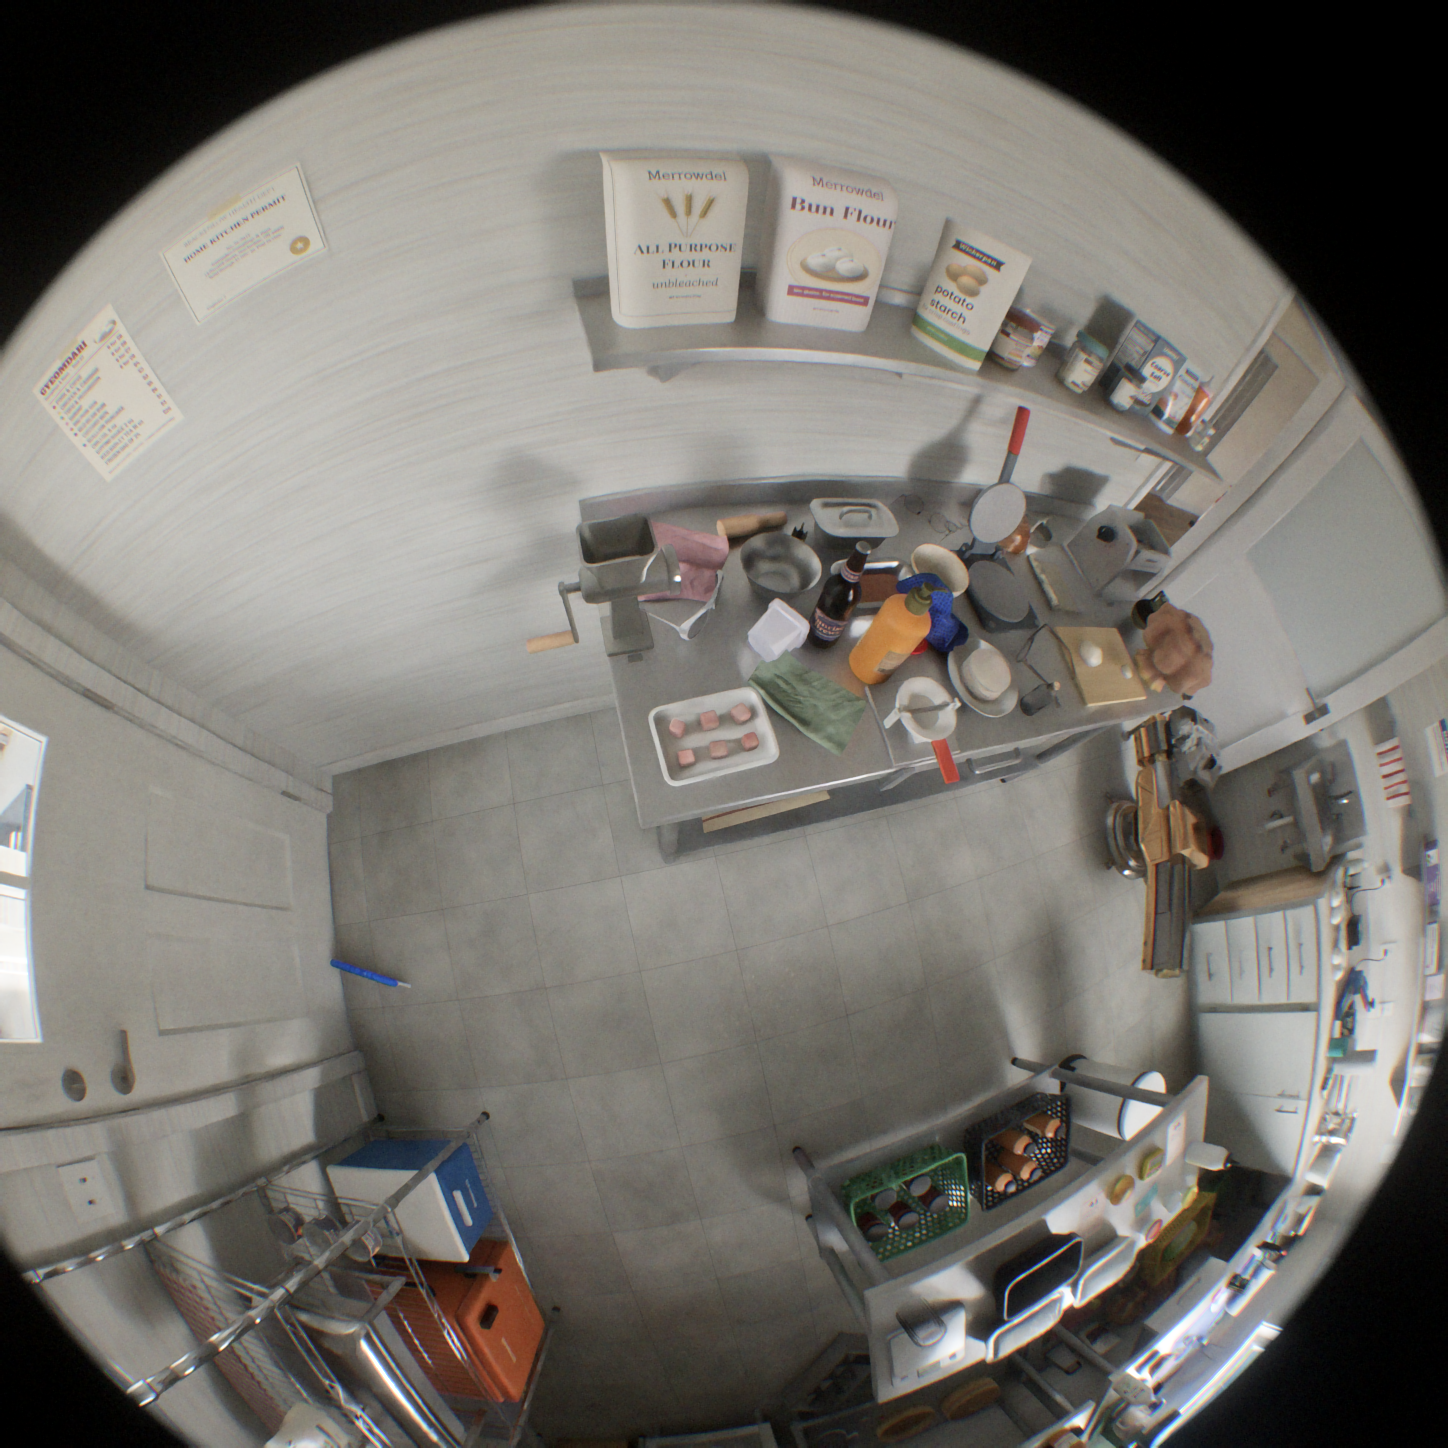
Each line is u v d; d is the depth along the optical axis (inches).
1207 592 45.23
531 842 63.39
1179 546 48.12
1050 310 15.64
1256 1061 33.75
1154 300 10.03
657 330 15.42
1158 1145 21.93
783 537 32.07
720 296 14.23
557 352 20.67
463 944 59.86
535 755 66.37
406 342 16.83
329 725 53.13
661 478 32.68
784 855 63.31
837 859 63.22
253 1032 37.15
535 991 58.60
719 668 31.84
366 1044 55.72
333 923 59.36
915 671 32.14
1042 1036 56.26
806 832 64.09
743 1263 48.45
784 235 11.29
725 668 31.85
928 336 15.92
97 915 20.92
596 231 13.34
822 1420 30.65
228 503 20.92
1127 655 33.09
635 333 15.32
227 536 23.31
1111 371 16.81
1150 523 29.39
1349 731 24.93
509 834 63.61
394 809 64.24
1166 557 28.31
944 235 10.52
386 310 14.34
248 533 24.16
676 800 29.60
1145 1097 29.37
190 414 13.30
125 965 22.82
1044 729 31.31
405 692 51.98
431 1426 13.46
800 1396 35.70
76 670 19.53
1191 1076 51.00
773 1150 53.40
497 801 64.71
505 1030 57.19
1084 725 31.55
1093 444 27.92
